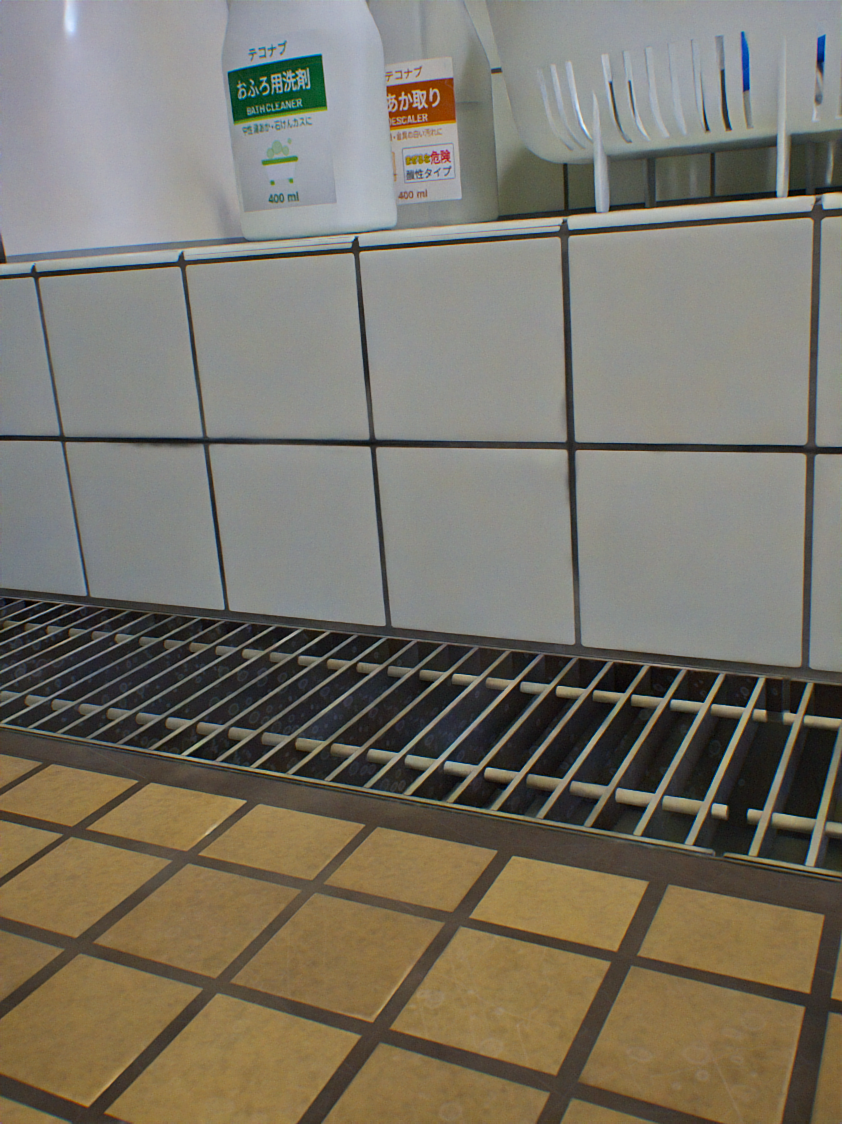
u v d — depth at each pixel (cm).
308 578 55.3
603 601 48.3
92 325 56.9
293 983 28.4
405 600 53.1
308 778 39.7
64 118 62.5
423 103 65.8
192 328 54.3
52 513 62.1
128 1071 25.9
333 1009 27.4
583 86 56.4
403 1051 25.7
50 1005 28.3
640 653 48.4
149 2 66.6
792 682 45.0
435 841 34.7
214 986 28.7
